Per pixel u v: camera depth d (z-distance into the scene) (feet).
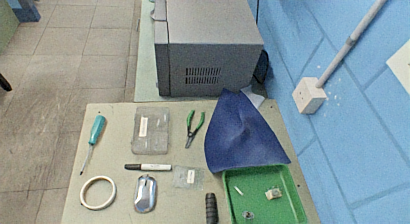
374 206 1.568
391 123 1.427
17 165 4.746
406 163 1.351
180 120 2.642
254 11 3.621
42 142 5.087
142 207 2.010
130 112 2.637
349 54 1.744
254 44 2.400
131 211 2.036
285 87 2.730
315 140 2.200
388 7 1.423
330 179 2.003
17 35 6.973
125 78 6.406
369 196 1.613
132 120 2.578
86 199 2.056
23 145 5.004
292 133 2.607
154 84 3.090
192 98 3.016
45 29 7.259
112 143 2.393
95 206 1.973
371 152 1.582
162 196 2.136
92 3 8.317
